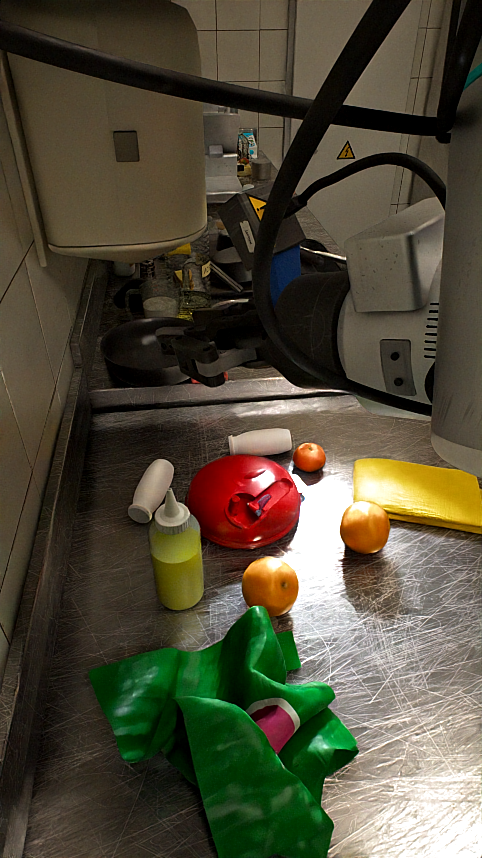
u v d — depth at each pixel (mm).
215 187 1903
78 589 709
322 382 331
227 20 2458
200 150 770
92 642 649
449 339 170
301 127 112
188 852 485
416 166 241
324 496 843
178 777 533
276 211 130
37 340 747
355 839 492
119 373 968
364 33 94
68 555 742
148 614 679
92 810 512
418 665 623
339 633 656
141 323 1094
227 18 2454
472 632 656
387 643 645
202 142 775
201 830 498
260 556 750
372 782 529
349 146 2781
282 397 1068
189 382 1025
